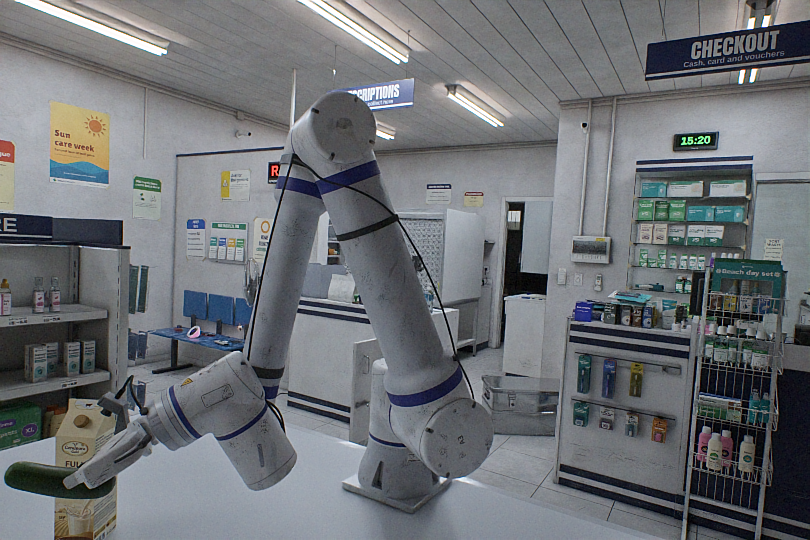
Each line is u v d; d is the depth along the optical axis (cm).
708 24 318.8
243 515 104.5
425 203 766.3
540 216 513.4
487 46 372.3
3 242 205.5
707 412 242.3
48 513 101.2
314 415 396.7
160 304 533.5
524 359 522.5
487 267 715.2
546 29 338.7
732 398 248.2
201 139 560.0
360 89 374.0
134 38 375.2
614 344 282.4
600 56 379.0
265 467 85.3
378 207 88.1
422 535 100.9
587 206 485.9
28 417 196.5
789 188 668.3
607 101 474.3
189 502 108.4
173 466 124.7
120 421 80.7
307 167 88.1
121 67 466.9
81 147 454.9
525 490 291.0
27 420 196.2
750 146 417.3
